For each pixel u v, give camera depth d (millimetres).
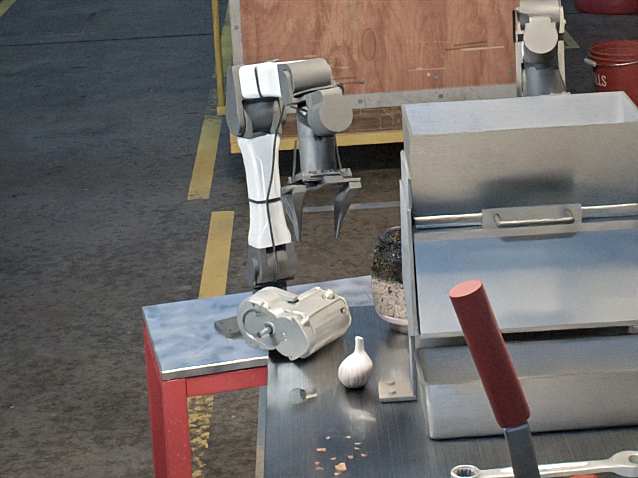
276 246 2863
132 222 5715
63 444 4008
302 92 2580
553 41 2661
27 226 5728
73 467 3884
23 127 7111
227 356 2759
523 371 2336
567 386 2217
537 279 2268
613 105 2400
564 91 2677
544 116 2393
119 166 6427
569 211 2247
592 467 2104
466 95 5997
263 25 5881
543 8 2754
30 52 8692
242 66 2810
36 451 3978
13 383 4388
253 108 2819
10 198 6071
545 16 2681
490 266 2273
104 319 4815
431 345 2419
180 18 9452
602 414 2230
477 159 2249
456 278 2266
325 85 2619
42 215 5845
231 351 2780
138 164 6443
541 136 2235
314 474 2144
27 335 4721
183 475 2749
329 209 5751
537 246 2285
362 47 5930
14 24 9494
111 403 4229
